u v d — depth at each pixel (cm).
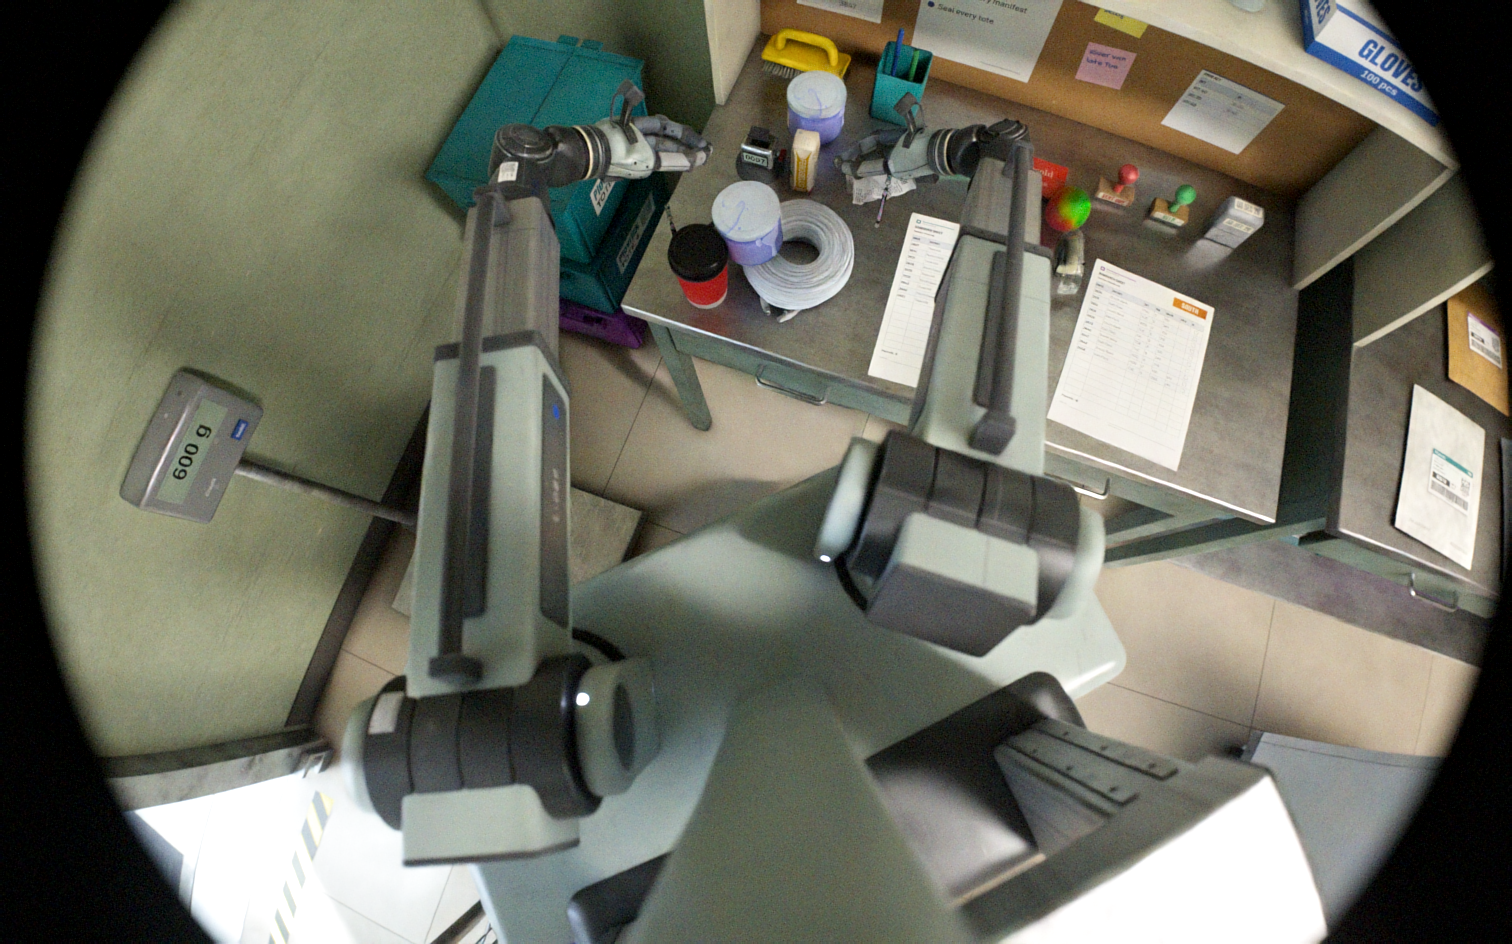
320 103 104.2
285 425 122.1
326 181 112.1
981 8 95.7
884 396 98.5
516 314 52.4
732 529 57.1
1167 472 92.5
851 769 21.5
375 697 40.5
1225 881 25.8
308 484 121.4
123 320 82.5
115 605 92.6
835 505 40.9
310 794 150.1
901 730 52.5
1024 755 46.2
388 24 111.3
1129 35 90.3
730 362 112.6
